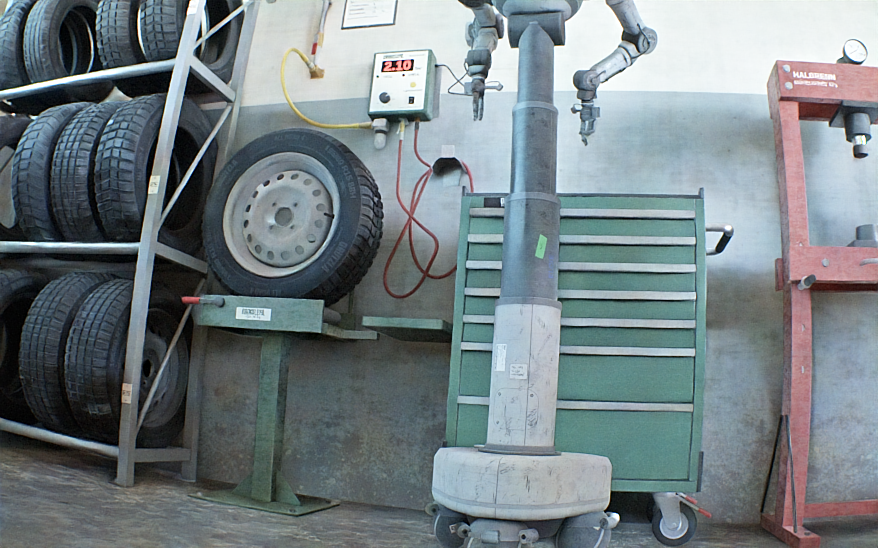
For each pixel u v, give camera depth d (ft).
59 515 4.530
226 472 8.131
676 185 7.679
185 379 8.044
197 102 8.646
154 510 5.504
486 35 6.676
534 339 5.020
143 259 6.957
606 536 4.918
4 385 8.828
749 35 7.851
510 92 8.374
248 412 8.234
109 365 6.569
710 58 7.903
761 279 7.236
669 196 6.140
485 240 6.364
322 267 6.982
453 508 4.588
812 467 6.656
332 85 8.957
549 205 5.287
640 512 6.999
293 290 7.004
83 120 7.364
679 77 7.940
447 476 4.752
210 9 9.139
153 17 7.513
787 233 6.280
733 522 6.736
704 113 7.779
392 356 7.988
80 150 7.157
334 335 6.907
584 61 8.251
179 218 8.784
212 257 7.311
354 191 7.090
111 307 6.801
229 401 8.321
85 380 6.493
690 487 5.551
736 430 6.955
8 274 7.642
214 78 8.111
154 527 4.819
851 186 7.189
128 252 7.214
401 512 7.218
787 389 6.032
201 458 8.245
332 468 7.854
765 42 7.785
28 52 8.056
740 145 7.602
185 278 8.837
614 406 5.792
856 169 7.212
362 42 9.006
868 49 7.452
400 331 6.813
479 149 8.299
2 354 9.384
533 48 5.608
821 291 6.400
